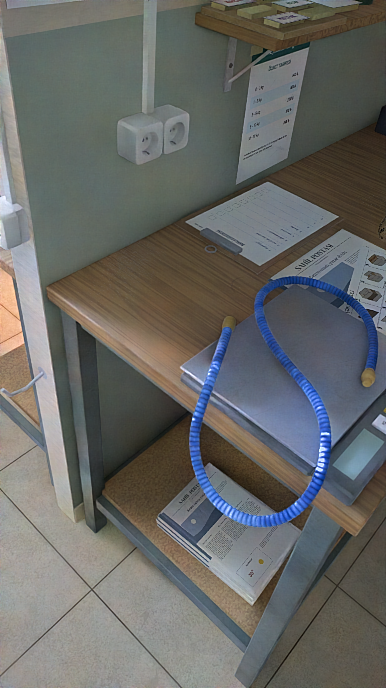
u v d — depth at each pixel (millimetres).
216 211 1187
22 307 1060
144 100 907
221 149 1152
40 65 739
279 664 1351
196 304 961
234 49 1011
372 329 867
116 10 783
